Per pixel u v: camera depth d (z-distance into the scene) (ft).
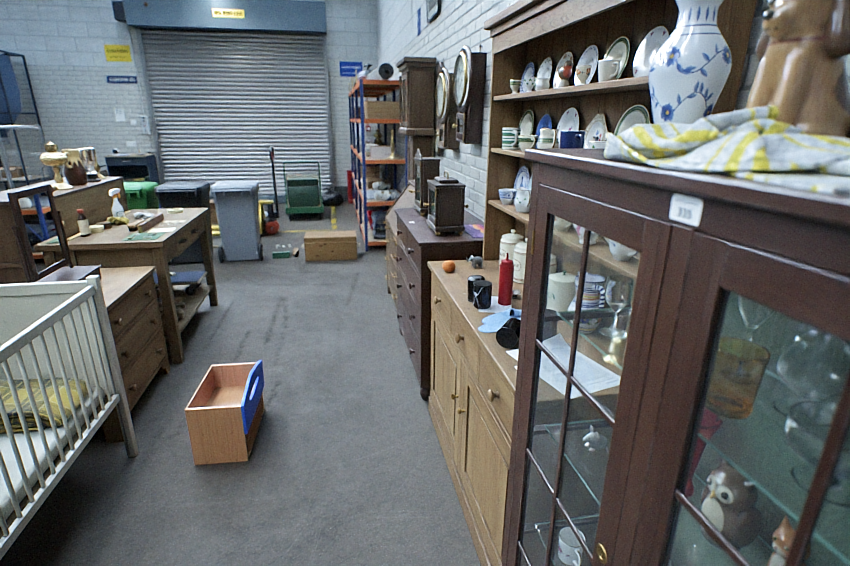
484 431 5.559
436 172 10.139
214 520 6.544
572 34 5.849
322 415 8.873
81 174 10.998
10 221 9.116
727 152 1.734
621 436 2.360
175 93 27.947
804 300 1.393
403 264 10.618
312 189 25.817
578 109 5.803
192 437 7.423
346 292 15.168
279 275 16.773
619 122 4.891
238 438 7.530
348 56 29.121
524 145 6.482
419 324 8.886
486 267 7.812
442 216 8.559
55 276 8.064
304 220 25.856
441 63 12.750
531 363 3.440
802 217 1.351
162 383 9.911
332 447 8.011
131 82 27.547
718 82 2.575
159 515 6.621
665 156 2.151
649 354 2.120
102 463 7.609
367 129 30.514
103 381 7.307
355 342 11.779
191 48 27.384
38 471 5.384
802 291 1.398
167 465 7.574
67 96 27.225
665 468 2.045
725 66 2.544
